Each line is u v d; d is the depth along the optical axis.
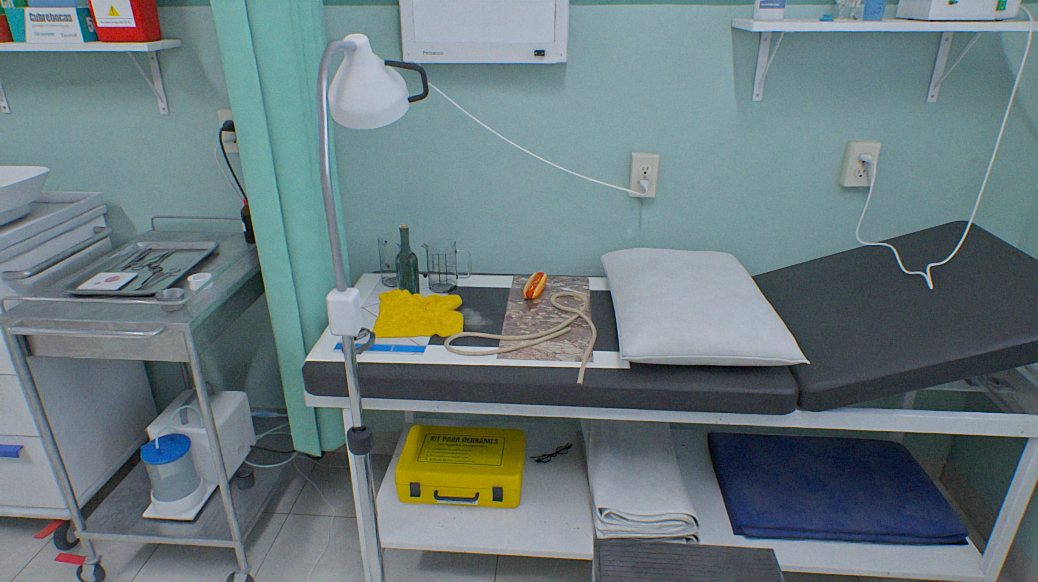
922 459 2.169
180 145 1.926
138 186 1.990
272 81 1.462
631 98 1.772
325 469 2.262
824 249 1.902
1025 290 1.400
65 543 1.903
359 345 1.531
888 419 1.411
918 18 1.505
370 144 1.880
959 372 1.319
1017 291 1.405
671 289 1.509
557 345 1.527
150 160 1.952
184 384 2.281
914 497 1.753
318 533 1.995
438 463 1.776
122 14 1.659
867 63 1.690
